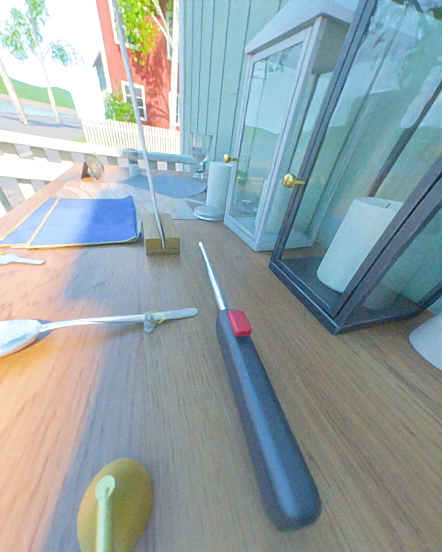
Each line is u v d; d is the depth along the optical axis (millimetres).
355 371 172
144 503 92
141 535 94
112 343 168
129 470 89
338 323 193
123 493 81
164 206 471
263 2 511
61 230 310
